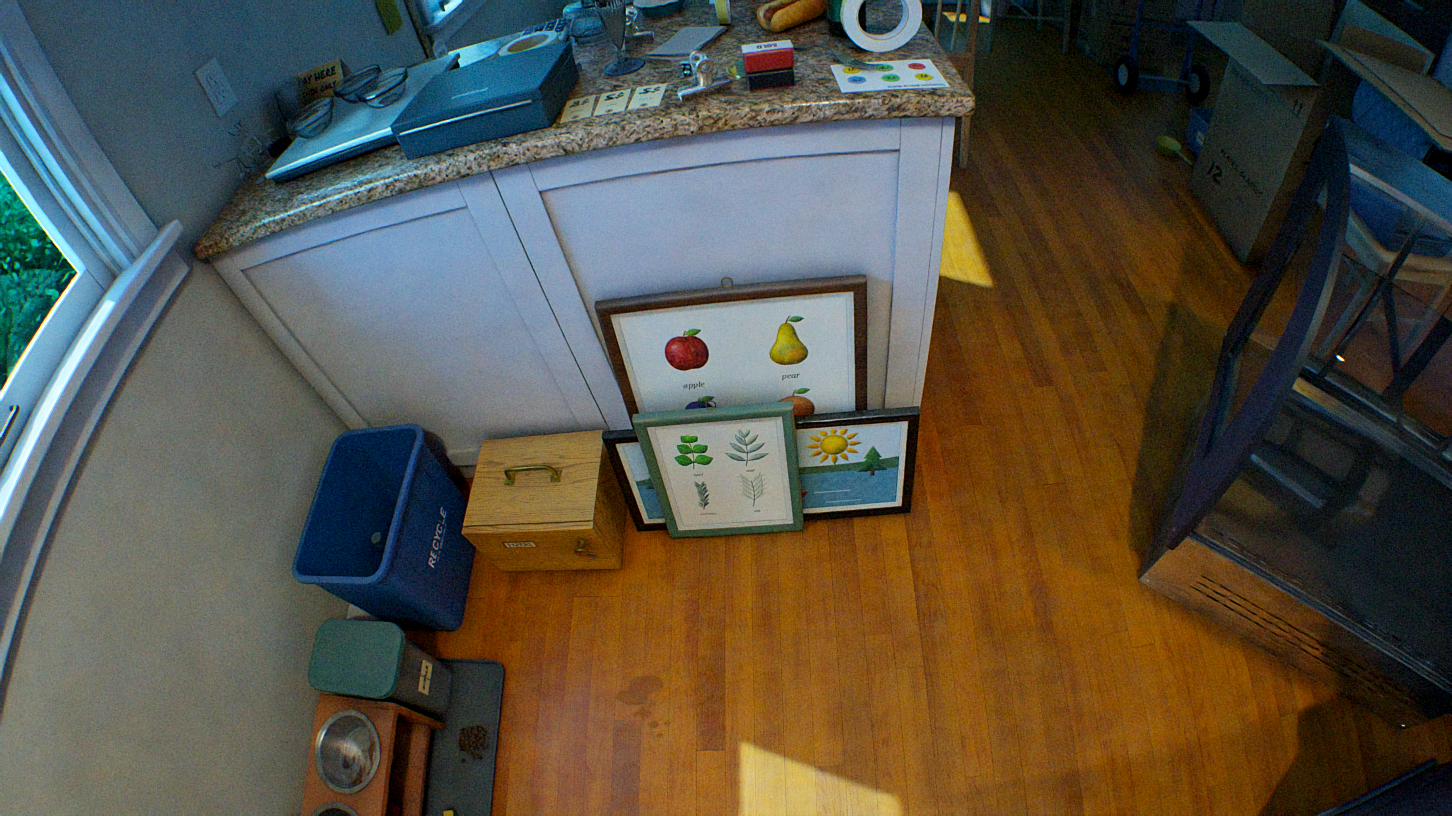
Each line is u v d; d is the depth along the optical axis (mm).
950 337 1691
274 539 1071
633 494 1371
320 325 1084
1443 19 1587
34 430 518
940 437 1515
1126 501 1356
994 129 2306
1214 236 1855
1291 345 738
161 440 795
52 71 456
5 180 2120
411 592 1163
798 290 1039
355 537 1276
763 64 761
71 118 521
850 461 1305
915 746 1126
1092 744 1071
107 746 573
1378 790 834
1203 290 1711
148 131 704
